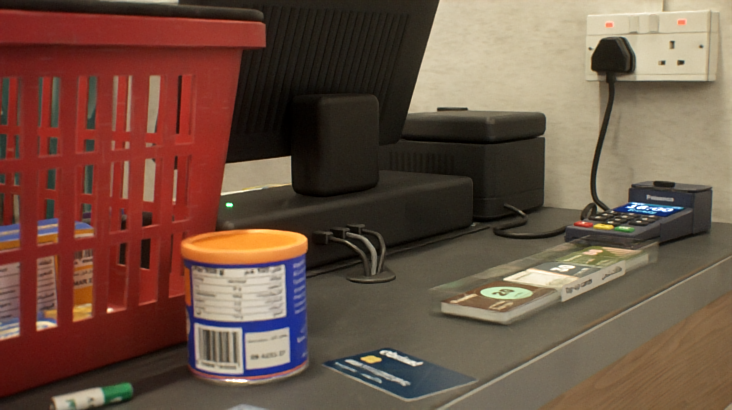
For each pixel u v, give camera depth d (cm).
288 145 93.0
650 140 116.2
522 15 124.3
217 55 59.9
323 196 89.7
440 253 93.2
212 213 62.9
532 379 60.1
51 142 183.2
